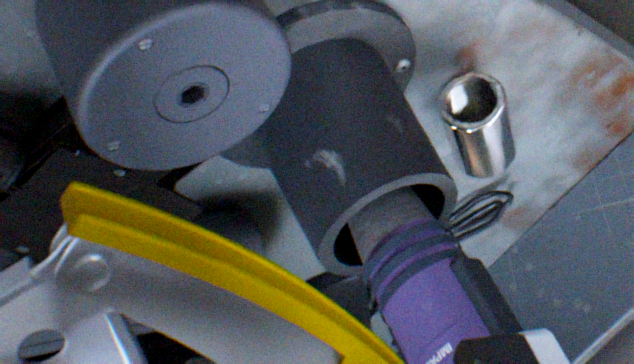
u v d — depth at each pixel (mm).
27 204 365
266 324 137
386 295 377
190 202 374
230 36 328
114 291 124
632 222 643
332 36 430
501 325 359
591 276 645
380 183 384
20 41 355
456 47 497
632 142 661
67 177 359
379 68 434
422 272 374
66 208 121
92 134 320
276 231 520
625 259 637
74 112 315
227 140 356
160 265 126
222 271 129
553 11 524
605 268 642
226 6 322
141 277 125
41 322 124
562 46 549
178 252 125
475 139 499
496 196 606
